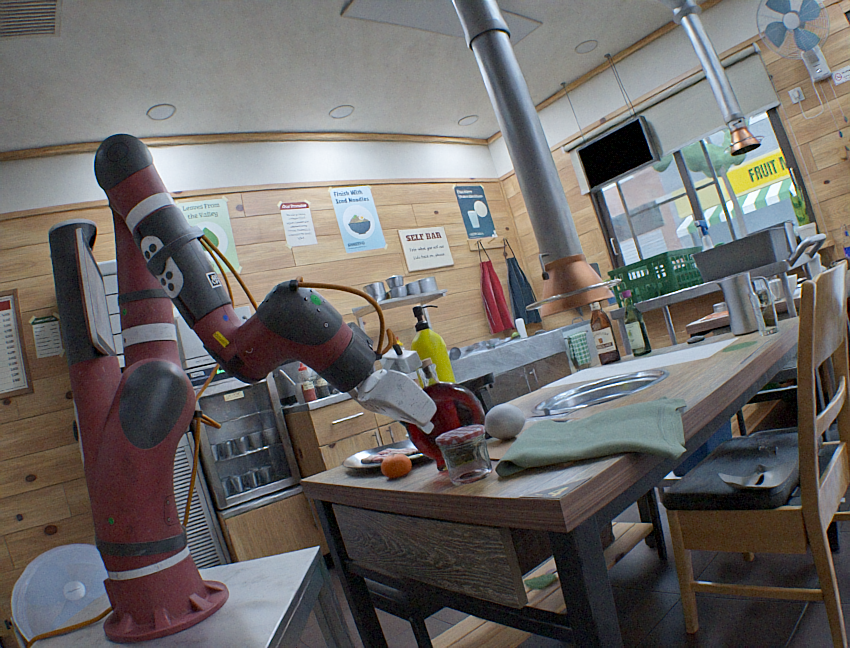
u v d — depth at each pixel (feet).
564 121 12.982
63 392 7.638
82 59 6.262
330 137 11.801
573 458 2.167
